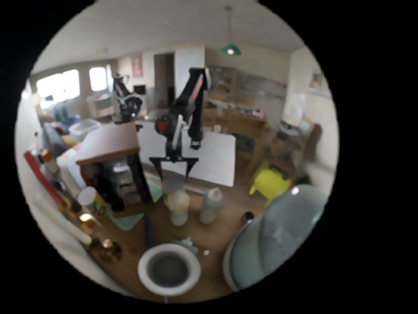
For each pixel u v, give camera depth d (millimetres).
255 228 159
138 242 285
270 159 1771
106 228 309
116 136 289
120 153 237
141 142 775
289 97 2049
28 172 200
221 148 698
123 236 296
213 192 289
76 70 2898
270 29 1046
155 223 350
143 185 327
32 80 1555
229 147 704
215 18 1241
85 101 3706
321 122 875
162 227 338
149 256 172
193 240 296
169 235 313
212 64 2902
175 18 1348
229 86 2972
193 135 629
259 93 2494
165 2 849
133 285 157
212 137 813
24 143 268
